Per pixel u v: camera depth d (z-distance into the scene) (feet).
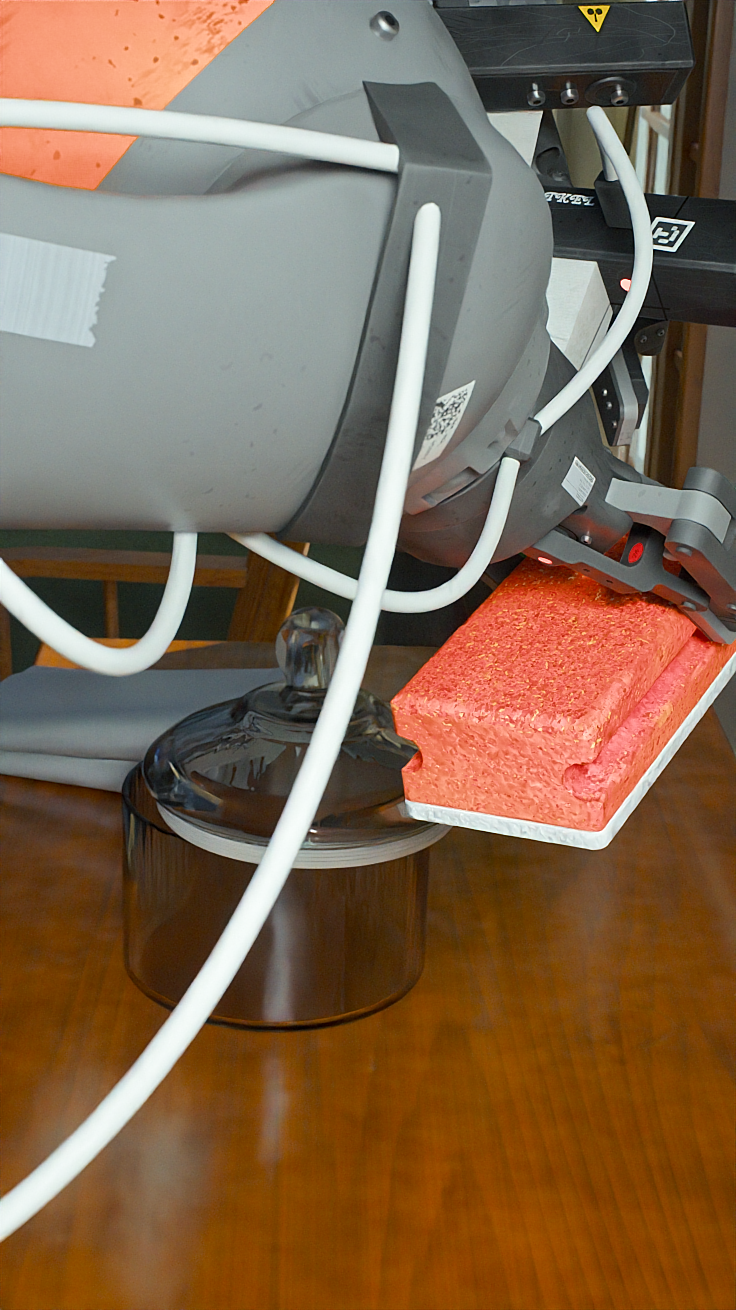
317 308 1.521
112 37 1.566
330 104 1.565
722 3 5.625
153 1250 3.193
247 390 1.522
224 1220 3.267
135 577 8.228
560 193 2.365
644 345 2.780
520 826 2.361
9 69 1.576
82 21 1.568
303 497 1.647
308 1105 3.569
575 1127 3.534
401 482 1.419
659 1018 3.869
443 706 2.339
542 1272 3.175
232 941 1.280
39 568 8.271
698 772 4.895
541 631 2.441
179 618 1.529
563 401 2.082
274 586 6.659
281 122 1.558
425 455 1.704
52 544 9.921
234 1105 3.561
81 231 1.431
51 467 1.499
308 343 1.529
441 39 1.688
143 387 1.481
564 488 2.169
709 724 5.163
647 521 2.246
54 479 1.511
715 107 5.709
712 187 5.775
